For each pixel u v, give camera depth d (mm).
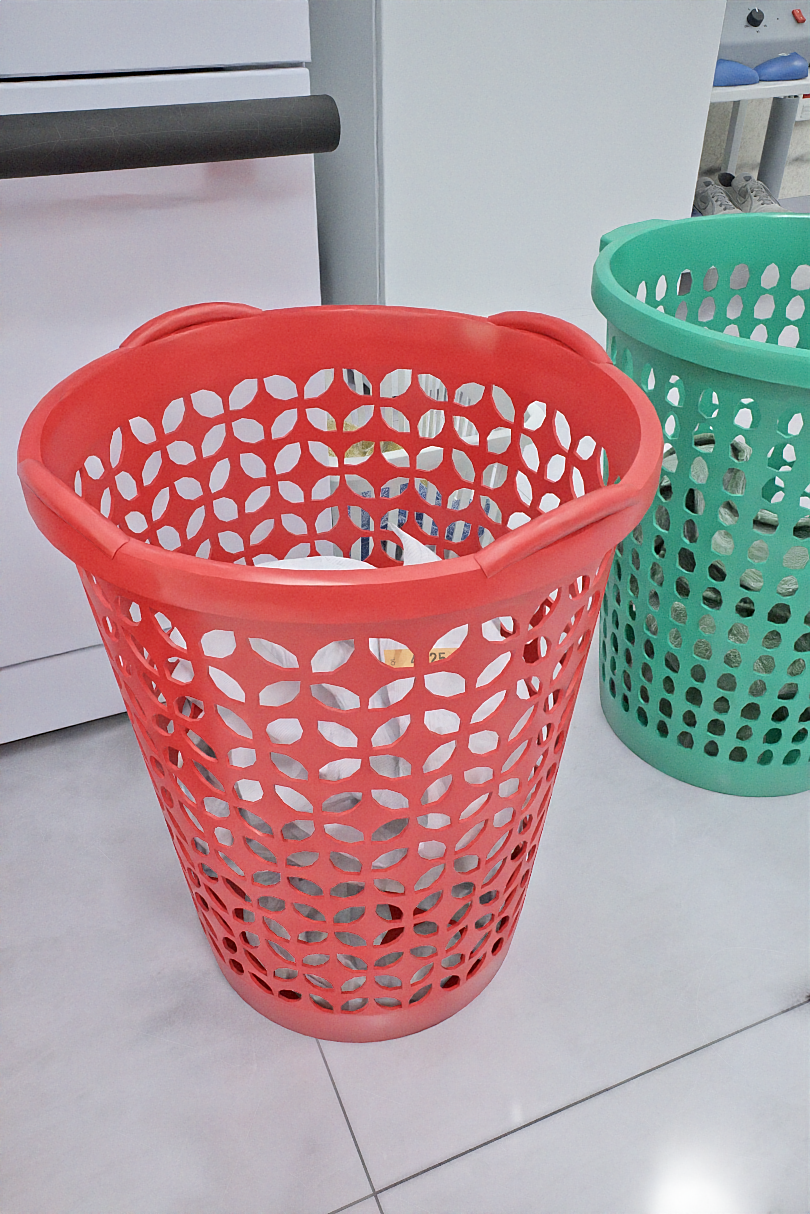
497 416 815
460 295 1722
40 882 967
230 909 749
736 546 866
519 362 782
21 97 767
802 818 1034
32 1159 760
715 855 994
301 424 853
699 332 770
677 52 1643
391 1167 754
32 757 1105
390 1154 761
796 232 1041
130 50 778
